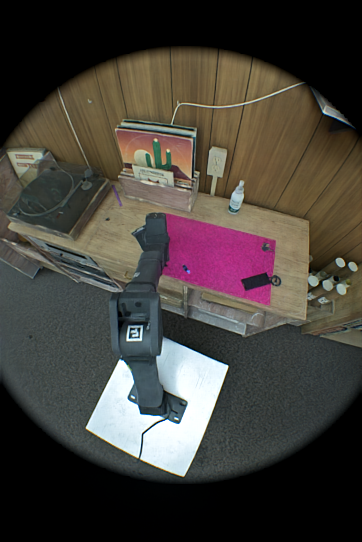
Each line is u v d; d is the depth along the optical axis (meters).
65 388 1.287
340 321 1.042
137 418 0.555
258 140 0.652
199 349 1.421
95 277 1.348
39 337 1.444
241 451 1.112
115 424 0.545
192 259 0.792
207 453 1.114
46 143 0.955
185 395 0.586
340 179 0.656
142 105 0.660
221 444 1.140
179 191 0.803
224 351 1.413
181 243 0.827
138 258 0.800
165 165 0.762
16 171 1.171
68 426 1.167
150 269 0.421
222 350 1.416
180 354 0.642
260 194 0.861
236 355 1.399
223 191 0.917
